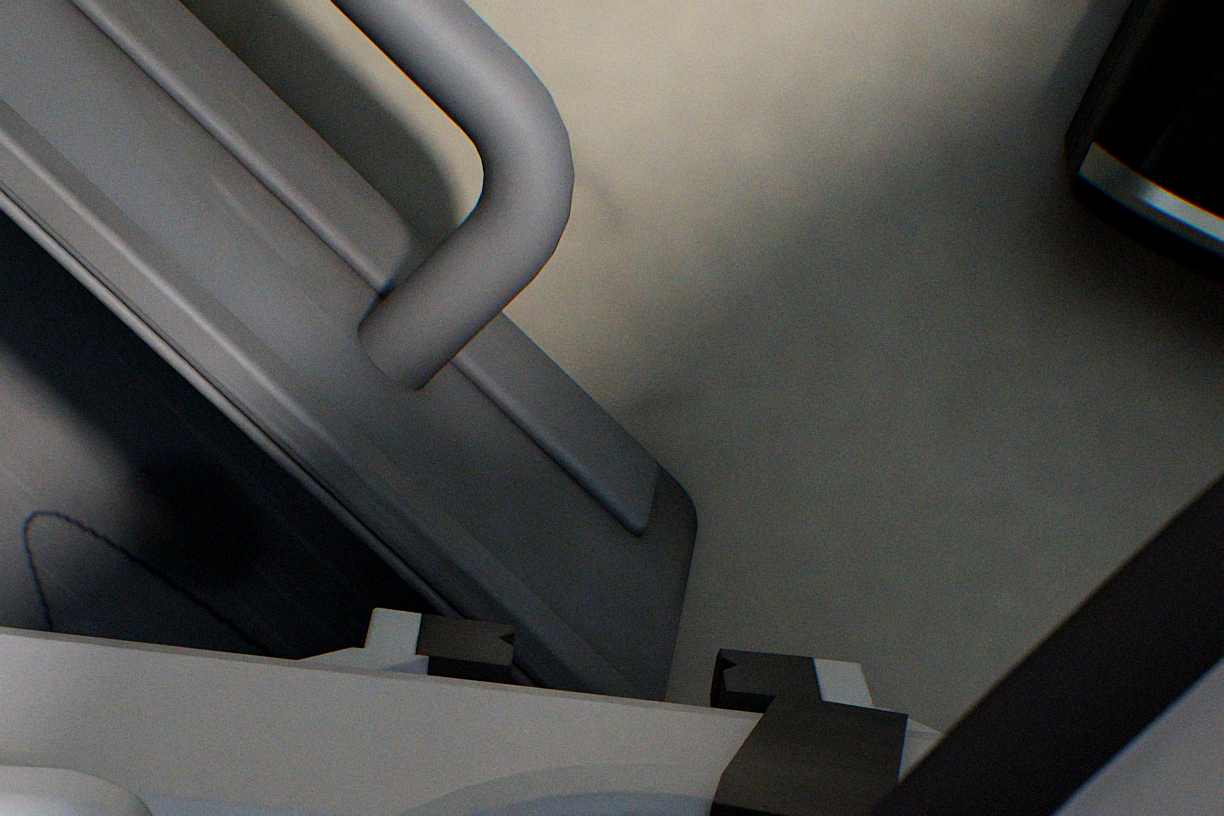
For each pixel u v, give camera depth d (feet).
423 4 1.013
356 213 1.137
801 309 1.203
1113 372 1.199
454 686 0.807
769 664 0.965
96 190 0.974
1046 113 1.153
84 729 0.744
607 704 0.808
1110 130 1.082
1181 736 0.206
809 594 1.262
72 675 0.780
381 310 1.076
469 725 0.779
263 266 1.057
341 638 1.288
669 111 1.171
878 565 1.252
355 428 1.005
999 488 1.229
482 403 1.127
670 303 1.208
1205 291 1.179
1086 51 1.140
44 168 0.957
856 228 1.184
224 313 0.986
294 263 1.079
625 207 1.191
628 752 0.774
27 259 1.223
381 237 1.140
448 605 1.013
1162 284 1.180
